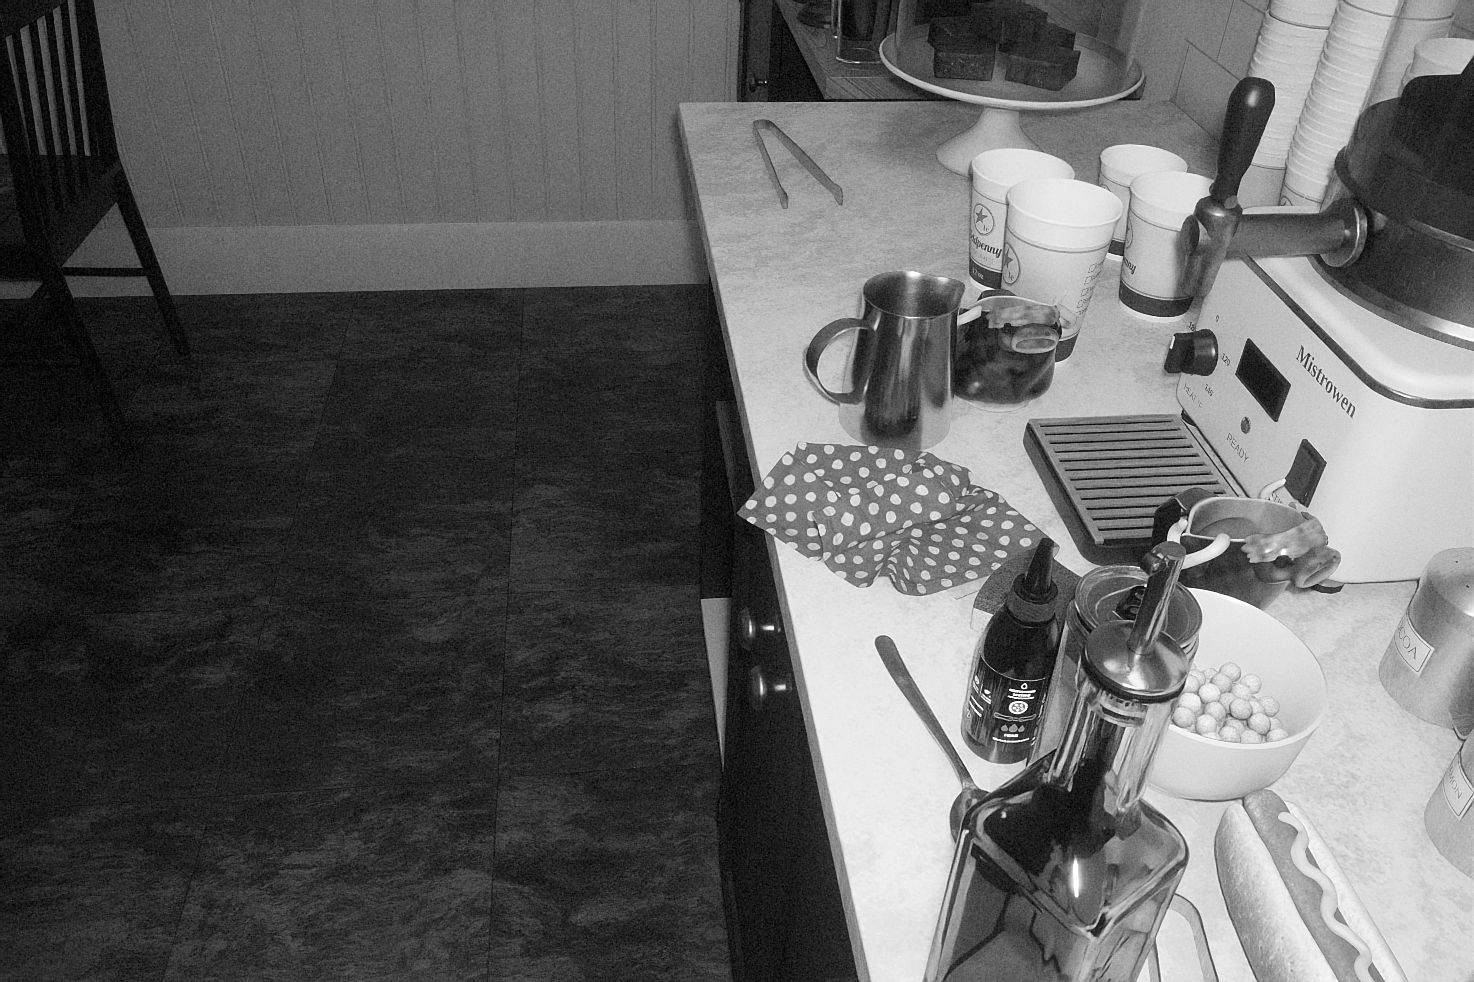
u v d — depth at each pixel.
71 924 1.559
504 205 2.866
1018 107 1.168
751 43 2.274
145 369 2.626
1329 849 0.564
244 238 2.830
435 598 2.076
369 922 1.576
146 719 1.837
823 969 0.840
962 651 0.720
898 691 0.692
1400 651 0.689
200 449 2.398
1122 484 0.825
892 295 0.887
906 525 0.782
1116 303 1.082
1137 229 1.019
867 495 0.776
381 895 1.609
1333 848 0.615
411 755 1.800
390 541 2.193
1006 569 0.740
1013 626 0.599
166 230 2.802
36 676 1.899
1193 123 1.462
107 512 2.230
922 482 0.792
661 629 2.035
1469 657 0.652
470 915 1.590
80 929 1.553
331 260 2.886
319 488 2.311
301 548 2.168
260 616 2.025
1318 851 0.561
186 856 1.646
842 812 0.622
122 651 1.949
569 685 1.925
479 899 1.609
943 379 0.859
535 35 2.637
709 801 1.752
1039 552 0.579
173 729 1.823
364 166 2.769
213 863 1.639
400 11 2.572
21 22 1.958
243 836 1.675
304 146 2.725
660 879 1.644
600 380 2.656
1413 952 0.569
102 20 2.515
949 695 0.691
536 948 1.555
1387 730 0.681
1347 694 0.703
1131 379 0.977
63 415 2.475
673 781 1.779
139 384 2.577
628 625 2.040
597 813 1.728
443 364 2.686
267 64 2.607
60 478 2.307
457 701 1.889
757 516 0.818
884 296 0.885
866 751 0.655
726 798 1.419
